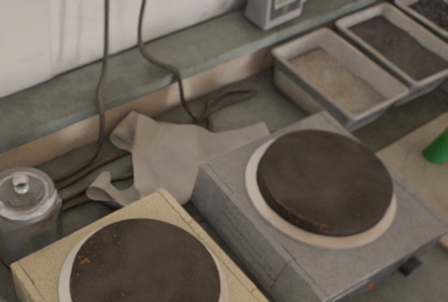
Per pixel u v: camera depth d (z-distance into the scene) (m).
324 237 0.737
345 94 1.002
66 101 0.883
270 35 0.995
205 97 1.041
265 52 1.047
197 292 0.662
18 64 0.852
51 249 0.726
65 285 0.685
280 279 0.760
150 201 0.775
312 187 0.757
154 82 0.918
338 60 1.043
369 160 0.789
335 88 1.004
